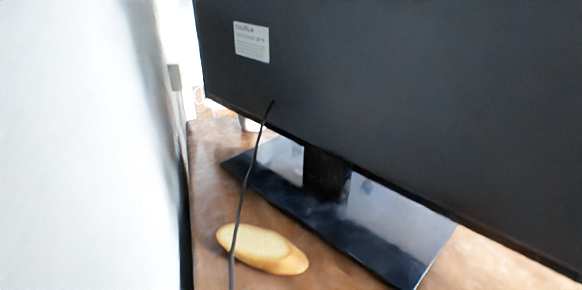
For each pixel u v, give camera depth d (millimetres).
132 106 325
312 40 448
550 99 277
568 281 442
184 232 630
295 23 459
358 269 457
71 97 172
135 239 257
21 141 119
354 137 462
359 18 382
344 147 484
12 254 103
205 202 582
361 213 544
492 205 351
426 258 461
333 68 441
